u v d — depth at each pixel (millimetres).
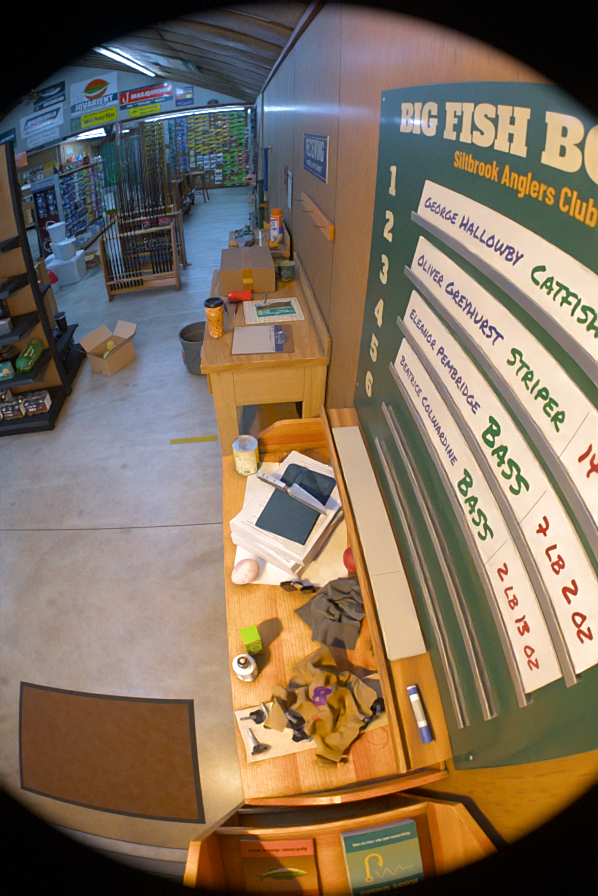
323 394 1702
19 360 2164
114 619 1651
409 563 798
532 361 357
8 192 1578
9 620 1552
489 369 425
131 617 1668
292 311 1798
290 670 850
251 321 1736
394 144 589
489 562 461
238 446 1212
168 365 3042
